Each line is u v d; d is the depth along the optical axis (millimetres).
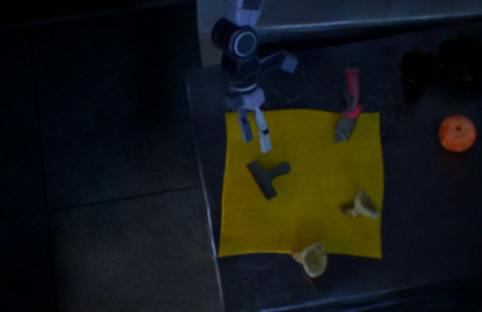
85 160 3080
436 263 1992
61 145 3103
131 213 3005
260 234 2026
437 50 2133
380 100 2142
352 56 2188
